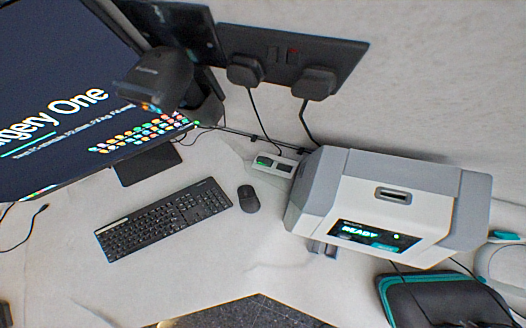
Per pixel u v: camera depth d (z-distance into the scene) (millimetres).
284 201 535
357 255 477
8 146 289
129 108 321
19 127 264
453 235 254
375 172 287
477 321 348
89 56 212
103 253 565
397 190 280
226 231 534
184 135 614
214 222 545
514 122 185
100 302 529
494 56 128
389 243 297
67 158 386
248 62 196
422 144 296
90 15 177
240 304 1291
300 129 407
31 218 628
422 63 151
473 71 144
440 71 153
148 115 363
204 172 590
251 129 542
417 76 165
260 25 163
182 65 203
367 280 460
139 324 501
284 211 528
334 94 223
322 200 287
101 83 252
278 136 526
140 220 557
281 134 496
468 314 353
